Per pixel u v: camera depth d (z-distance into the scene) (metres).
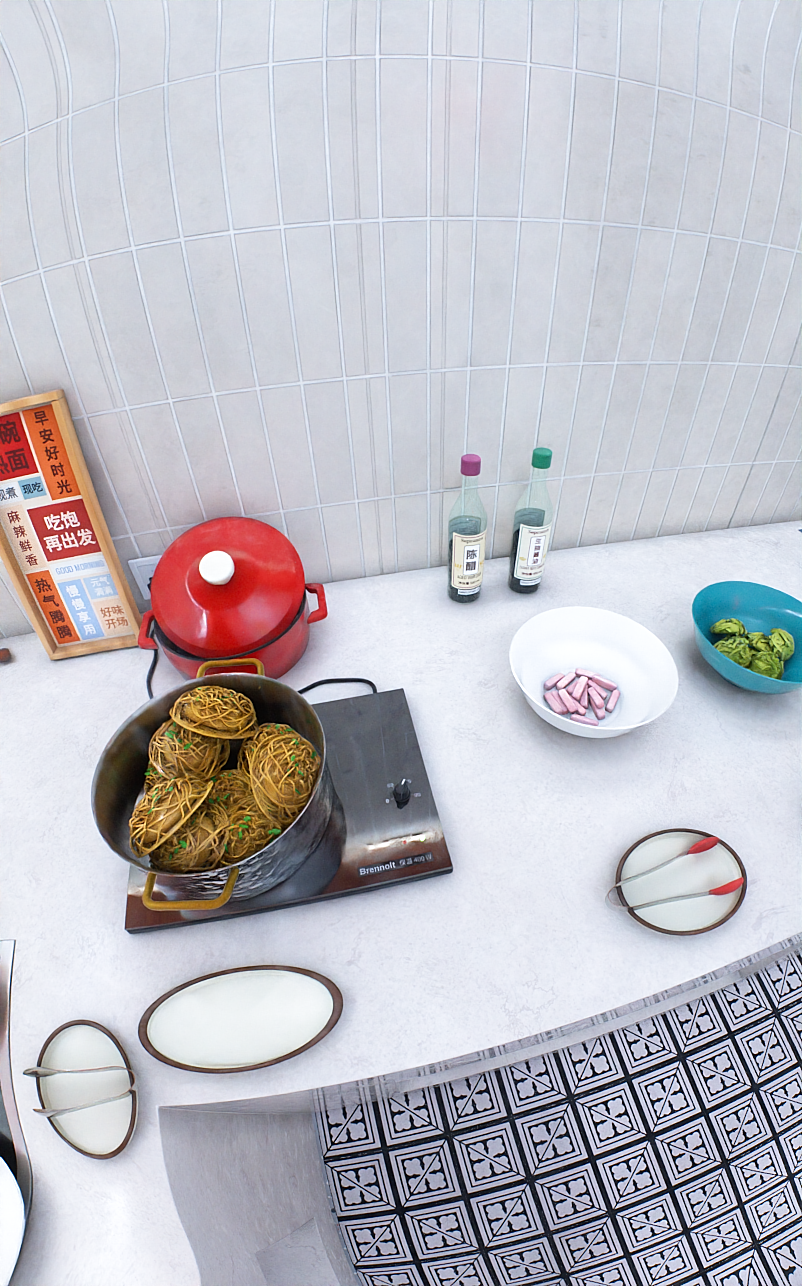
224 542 0.823
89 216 0.523
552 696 0.772
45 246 0.528
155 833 0.529
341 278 0.665
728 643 0.800
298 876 0.588
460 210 0.634
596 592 0.994
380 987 0.522
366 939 0.558
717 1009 1.207
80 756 0.724
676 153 0.615
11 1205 0.279
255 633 0.802
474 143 0.576
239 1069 0.444
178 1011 0.489
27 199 0.474
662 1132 1.007
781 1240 0.711
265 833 0.566
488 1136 1.028
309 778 0.599
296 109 0.504
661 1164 0.950
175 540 0.842
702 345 0.845
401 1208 0.906
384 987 0.522
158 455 0.769
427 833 0.628
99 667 0.853
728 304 0.798
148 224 0.555
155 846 0.519
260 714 0.732
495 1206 0.909
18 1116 0.372
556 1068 1.134
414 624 0.929
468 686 0.826
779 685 0.714
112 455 0.748
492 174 0.608
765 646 0.816
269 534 0.853
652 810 0.669
